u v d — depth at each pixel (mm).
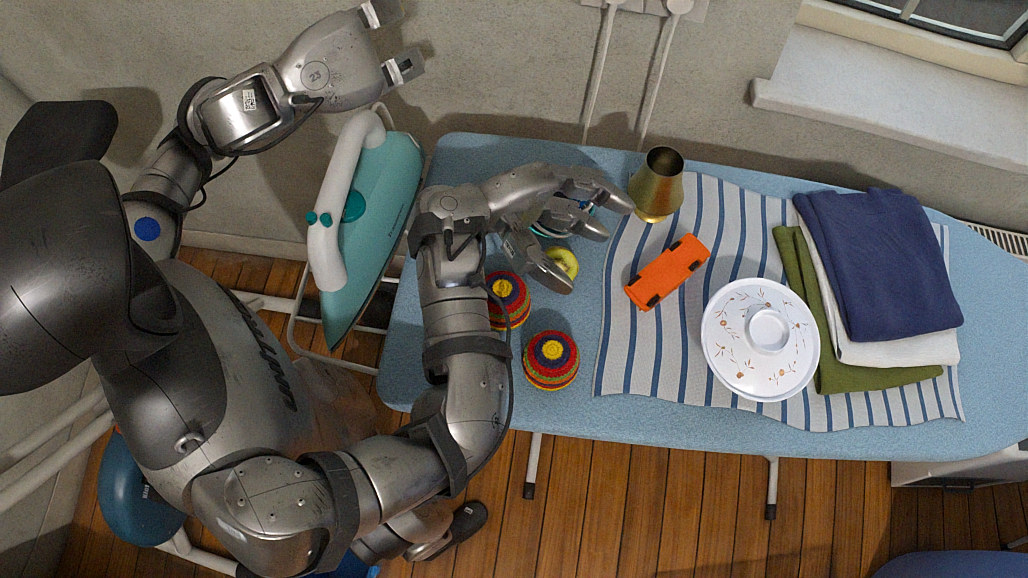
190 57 957
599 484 1433
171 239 475
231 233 1622
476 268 529
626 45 839
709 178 757
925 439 600
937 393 623
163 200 485
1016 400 613
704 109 931
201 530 1370
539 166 585
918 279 655
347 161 628
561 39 850
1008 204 939
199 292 446
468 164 771
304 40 445
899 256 678
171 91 1052
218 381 396
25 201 236
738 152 1010
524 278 700
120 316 266
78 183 255
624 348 661
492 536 1382
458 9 822
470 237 528
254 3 833
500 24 839
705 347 599
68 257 236
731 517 1383
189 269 466
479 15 828
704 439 616
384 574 1339
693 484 1425
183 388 378
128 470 1030
